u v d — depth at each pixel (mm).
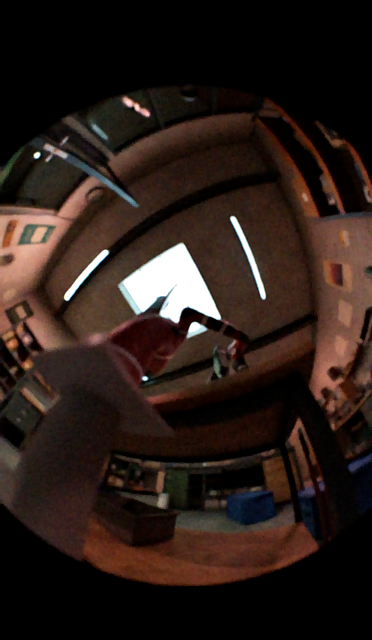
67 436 92
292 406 251
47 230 958
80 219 1329
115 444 778
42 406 1255
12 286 1077
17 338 1314
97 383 142
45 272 1774
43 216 681
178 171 1136
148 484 2212
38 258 1268
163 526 217
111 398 158
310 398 182
